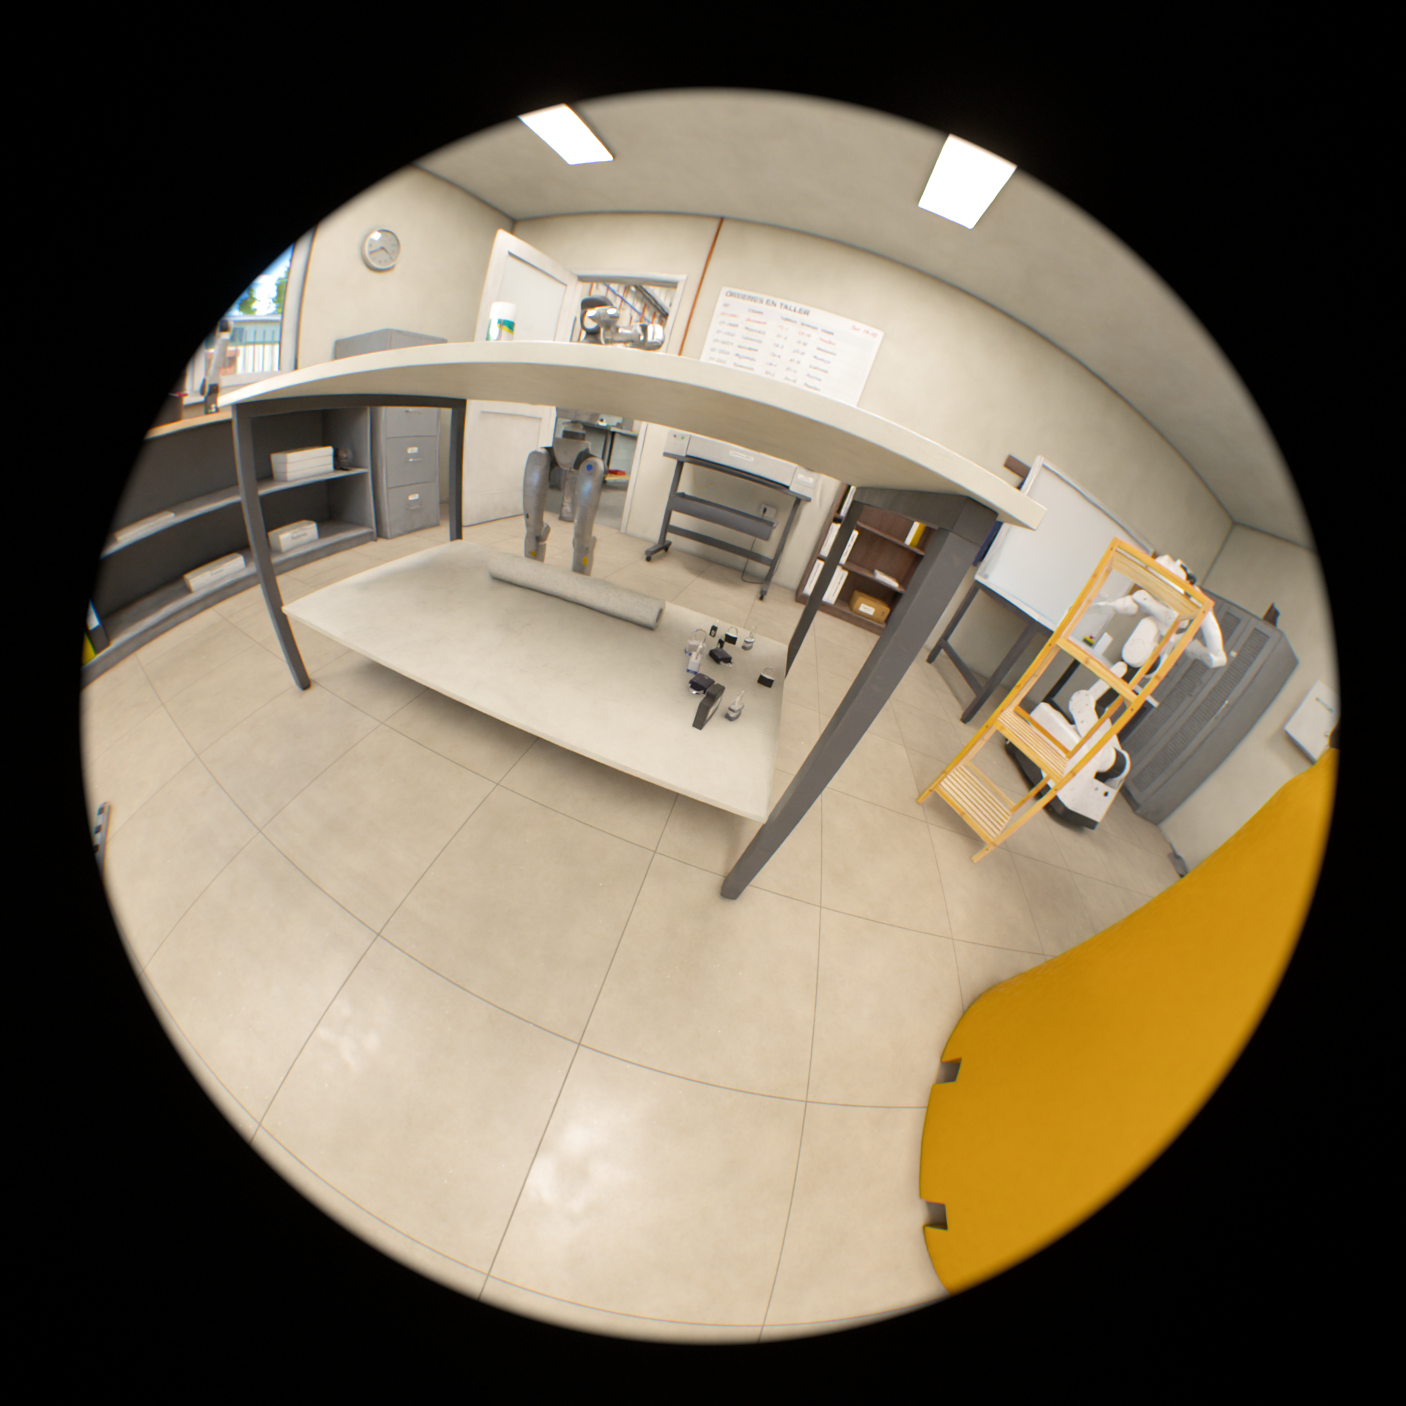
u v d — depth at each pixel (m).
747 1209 0.327
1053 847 1.296
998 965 0.799
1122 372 1.100
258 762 0.619
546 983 0.569
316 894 0.500
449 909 0.606
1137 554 0.588
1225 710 1.270
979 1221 0.214
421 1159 0.262
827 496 2.487
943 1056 0.581
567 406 0.894
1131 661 1.235
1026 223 0.554
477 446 2.005
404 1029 0.412
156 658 0.597
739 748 0.787
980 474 0.252
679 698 0.866
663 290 3.759
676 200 1.223
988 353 1.565
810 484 2.059
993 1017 0.562
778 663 1.155
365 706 0.893
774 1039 0.588
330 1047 0.325
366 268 0.858
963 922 0.901
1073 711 1.565
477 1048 0.440
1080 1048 0.313
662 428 2.432
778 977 0.694
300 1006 0.344
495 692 0.705
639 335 0.847
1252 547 1.151
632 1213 0.297
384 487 1.626
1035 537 1.947
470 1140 0.319
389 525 1.794
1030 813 0.937
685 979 0.649
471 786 0.837
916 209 0.819
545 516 2.922
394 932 0.527
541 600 1.059
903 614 0.378
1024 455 1.891
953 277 1.261
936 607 0.359
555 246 1.578
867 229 1.138
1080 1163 0.168
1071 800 1.372
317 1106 0.240
